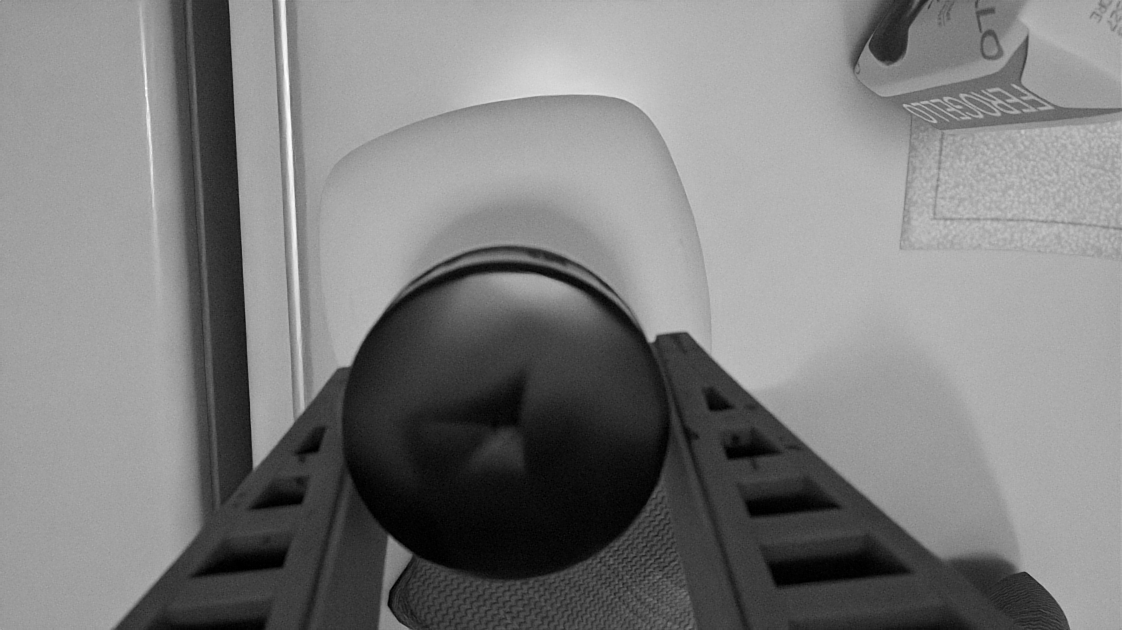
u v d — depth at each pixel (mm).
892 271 279
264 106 267
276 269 274
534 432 85
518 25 265
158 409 279
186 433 283
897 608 70
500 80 268
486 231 123
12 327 274
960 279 280
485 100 268
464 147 154
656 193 157
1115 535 294
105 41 263
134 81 264
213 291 302
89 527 284
